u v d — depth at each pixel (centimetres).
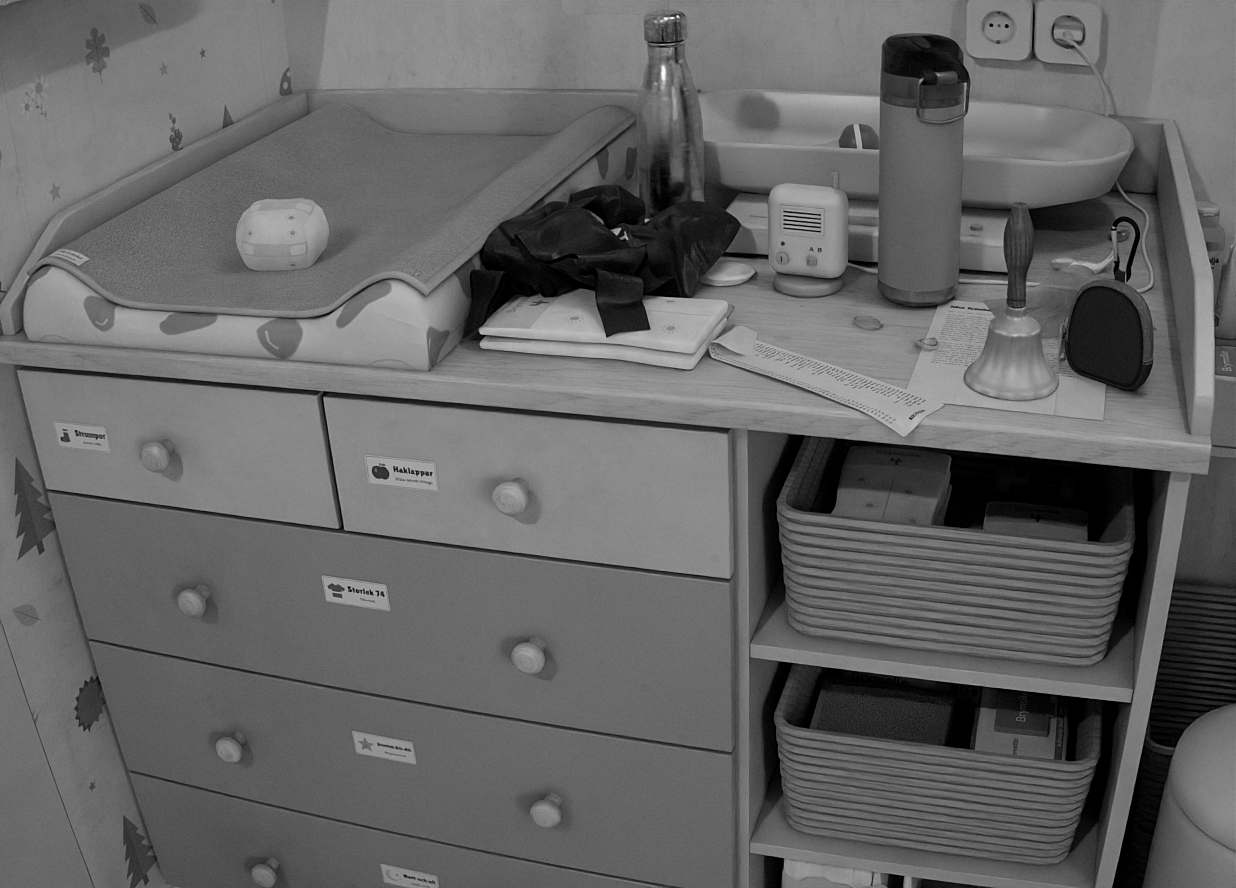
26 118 142.9
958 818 137.6
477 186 161.9
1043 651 125.8
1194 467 107.4
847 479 140.0
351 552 139.2
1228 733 133.8
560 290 131.5
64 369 141.3
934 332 128.4
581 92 181.8
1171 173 143.7
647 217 148.6
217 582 147.1
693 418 119.0
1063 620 123.4
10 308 139.7
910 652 129.8
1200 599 184.9
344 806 157.9
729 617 129.2
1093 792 147.4
